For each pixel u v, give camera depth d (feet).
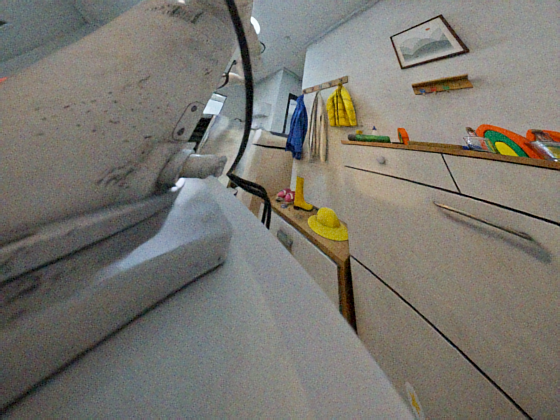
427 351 1.450
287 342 0.190
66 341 0.170
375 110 3.427
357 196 2.170
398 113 3.047
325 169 3.723
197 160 0.361
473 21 2.875
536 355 1.219
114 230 0.250
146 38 0.352
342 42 5.528
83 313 0.175
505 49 2.439
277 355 0.173
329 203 3.300
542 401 1.194
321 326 0.207
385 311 1.648
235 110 12.785
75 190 0.248
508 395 1.248
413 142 2.026
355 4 5.395
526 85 2.165
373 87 3.727
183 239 0.240
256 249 0.307
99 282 0.185
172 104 0.355
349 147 2.571
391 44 3.901
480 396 1.297
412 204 1.748
